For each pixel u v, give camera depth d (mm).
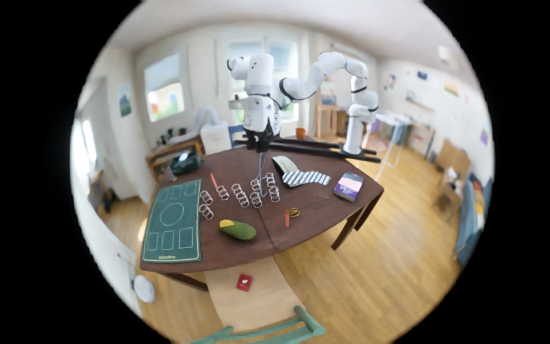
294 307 334
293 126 2738
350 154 802
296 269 832
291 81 453
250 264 535
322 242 1029
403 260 631
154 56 948
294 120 2674
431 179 1444
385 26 830
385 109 3184
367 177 653
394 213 1133
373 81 3065
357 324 278
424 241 666
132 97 980
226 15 998
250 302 352
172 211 470
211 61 1546
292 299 372
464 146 832
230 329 181
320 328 99
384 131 1489
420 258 535
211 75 1674
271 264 540
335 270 779
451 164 1151
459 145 1011
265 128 409
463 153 761
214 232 417
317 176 686
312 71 486
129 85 810
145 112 1358
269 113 373
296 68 2130
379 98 3247
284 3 881
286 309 326
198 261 303
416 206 1106
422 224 855
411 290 302
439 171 1574
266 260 559
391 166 1921
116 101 593
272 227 450
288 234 423
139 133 1307
